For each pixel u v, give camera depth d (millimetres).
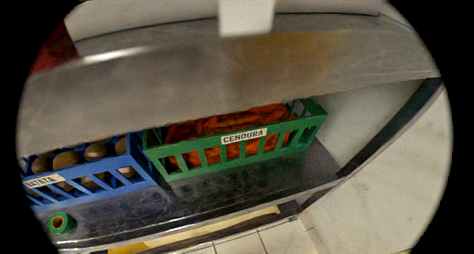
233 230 772
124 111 107
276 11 203
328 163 521
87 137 114
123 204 438
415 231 332
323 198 630
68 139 109
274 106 580
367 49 122
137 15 164
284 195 459
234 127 475
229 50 96
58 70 75
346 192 548
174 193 461
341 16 215
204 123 533
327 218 683
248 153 525
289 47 105
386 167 393
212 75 106
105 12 151
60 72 76
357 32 108
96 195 421
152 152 358
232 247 841
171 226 407
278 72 118
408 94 305
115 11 154
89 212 419
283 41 100
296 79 128
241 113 562
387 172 393
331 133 550
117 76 89
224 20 103
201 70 101
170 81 101
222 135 374
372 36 113
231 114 550
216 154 457
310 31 100
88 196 413
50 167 469
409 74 165
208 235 756
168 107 115
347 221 571
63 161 458
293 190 468
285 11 206
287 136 519
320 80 136
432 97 228
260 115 550
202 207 438
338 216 613
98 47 145
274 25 174
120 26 167
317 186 448
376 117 389
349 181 525
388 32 113
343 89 155
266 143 511
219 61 100
